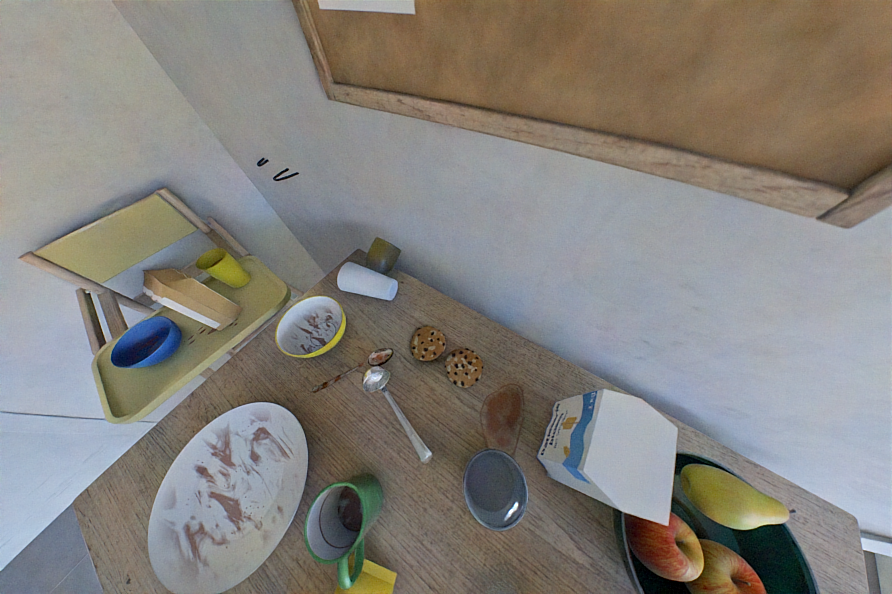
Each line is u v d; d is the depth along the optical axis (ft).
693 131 0.541
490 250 1.362
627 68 0.528
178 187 2.505
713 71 0.461
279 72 1.248
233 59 1.383
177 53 1.698
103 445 3.064
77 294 1.955
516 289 1.497
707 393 1.203
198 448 1.280
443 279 1.977
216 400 1.475
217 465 1.260
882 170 0.418
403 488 1.197
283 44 1.090
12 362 2.026
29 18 1.427
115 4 1.669
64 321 2.213
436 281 2.083
